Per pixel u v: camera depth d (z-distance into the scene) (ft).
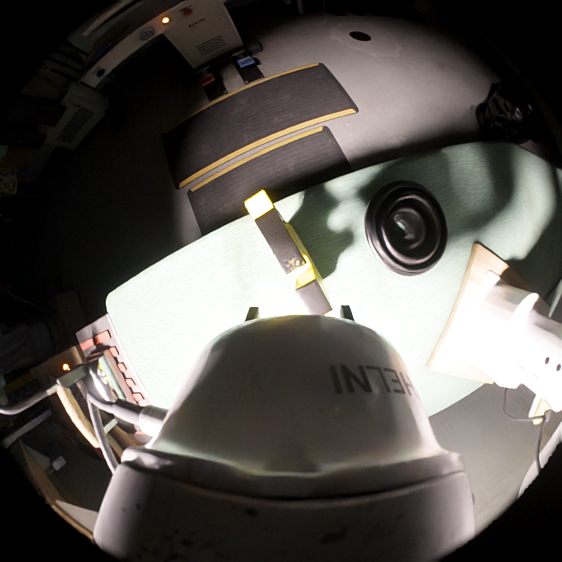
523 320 0.430
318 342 0.170
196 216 3.916
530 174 0.535
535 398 0.406
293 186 3.573
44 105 1.409
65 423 1.875
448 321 0.759
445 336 0.745
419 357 0.812
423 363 0.812
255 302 0.881
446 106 2.761
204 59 3.011
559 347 0.200
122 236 4.277
